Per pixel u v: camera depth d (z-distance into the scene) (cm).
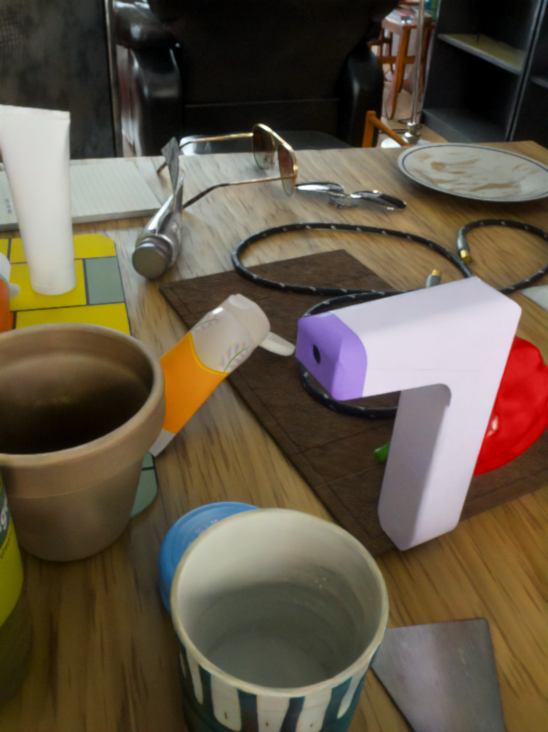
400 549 39.4
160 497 42.5
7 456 30.3
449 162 92.9
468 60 354.9
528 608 37.4
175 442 46.6
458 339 30.0
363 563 27.5
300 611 31.4
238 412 49.5
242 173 87.7
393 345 28.4
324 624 30.8
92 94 175.2
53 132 53.3
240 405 50.1
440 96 361.9
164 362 48.6
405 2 381.6
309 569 29.8
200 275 65.5
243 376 52.3
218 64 258.5
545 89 284.1
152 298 61.6
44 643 34.3
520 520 42.5
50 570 37.8
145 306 60.5
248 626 32.2
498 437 40.5
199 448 46.2
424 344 29.1
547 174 88.1
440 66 352.7
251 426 48.3
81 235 70.5
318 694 22.9
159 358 49.8
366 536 40.3
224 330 47.9
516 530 41.9
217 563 28.7
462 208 82.2
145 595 36.8
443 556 40.0
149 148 266.5
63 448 41.5
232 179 85.8
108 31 173.9
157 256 62.2
